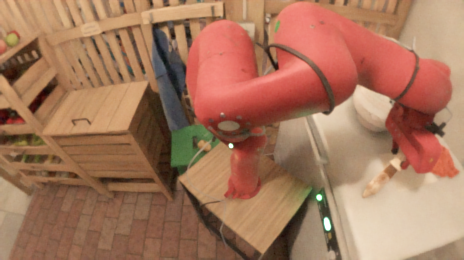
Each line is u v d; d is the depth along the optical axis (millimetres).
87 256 1126
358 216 475
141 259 1145
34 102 985
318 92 187
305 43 183
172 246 1207
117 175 1163
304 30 189
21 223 1235
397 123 430
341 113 739
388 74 236
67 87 1092
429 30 690
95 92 1033
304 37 186
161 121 1269
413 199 482
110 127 834
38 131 869
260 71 1165
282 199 707
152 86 1224
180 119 1278
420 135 339
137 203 1413
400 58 222
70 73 1094
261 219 663
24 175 1285
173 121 1263
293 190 727
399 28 871
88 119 880
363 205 494
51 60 934
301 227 896
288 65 188
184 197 1446
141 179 1421
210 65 236
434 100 229
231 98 207
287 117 228
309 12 197
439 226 412
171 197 1383
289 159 1127
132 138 885
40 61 885
